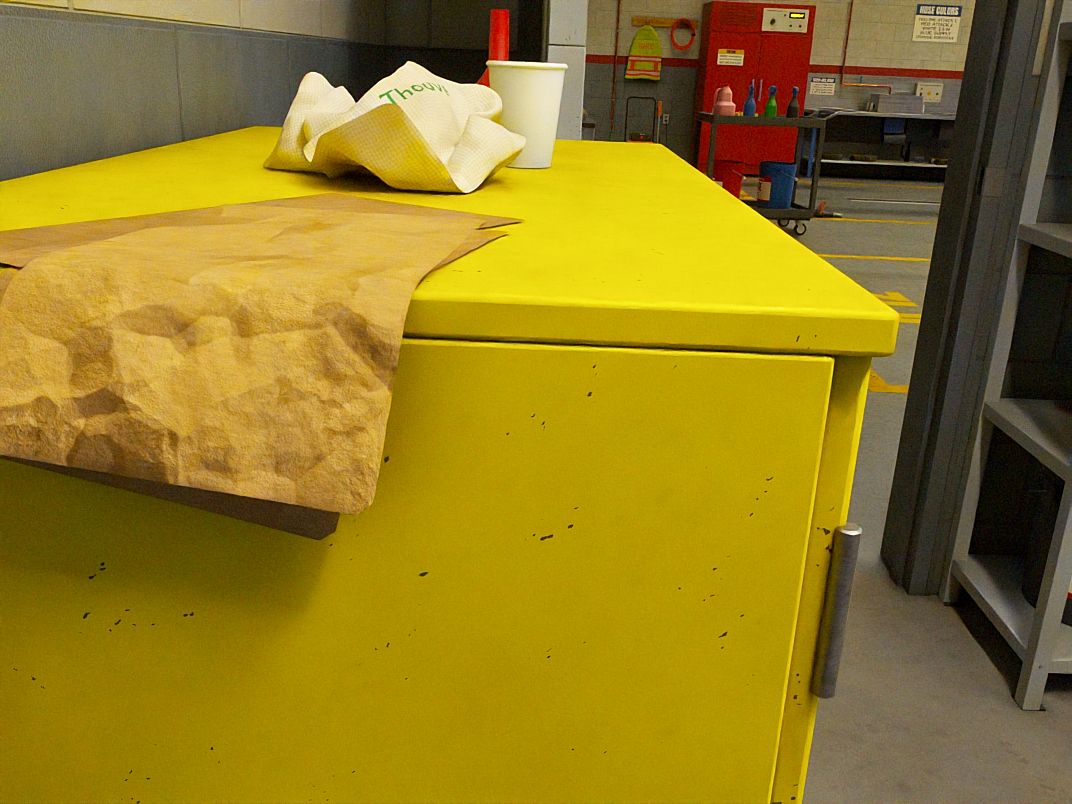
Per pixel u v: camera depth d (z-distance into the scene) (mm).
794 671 429
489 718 423
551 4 1125
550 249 456
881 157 12600
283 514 376
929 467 2349
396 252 415
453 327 367
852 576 409
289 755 430
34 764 432
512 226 515
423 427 380
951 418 2295
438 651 412
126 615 408
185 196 568
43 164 659
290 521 377
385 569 400
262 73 1159
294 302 356
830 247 7346
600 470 385
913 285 6127
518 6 2020
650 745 427
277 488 354
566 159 887
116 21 761
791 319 365
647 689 418
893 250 7339
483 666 415
